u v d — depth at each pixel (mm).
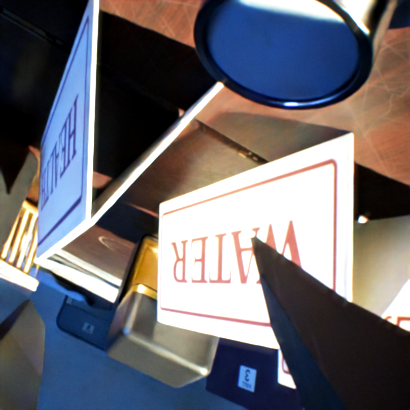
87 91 179
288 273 97
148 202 389
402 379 63
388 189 221
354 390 64
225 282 279
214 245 293
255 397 1275
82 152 184
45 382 3330
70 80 224
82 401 3372
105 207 175
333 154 202
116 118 278
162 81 222
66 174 222
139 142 293
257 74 53
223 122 231
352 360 69
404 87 162
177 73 212
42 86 283
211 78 204
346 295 193
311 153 216
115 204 435
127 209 433
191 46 191
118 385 3429
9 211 389
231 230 275
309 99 53
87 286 980
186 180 314
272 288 94
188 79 212
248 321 255
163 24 187
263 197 247
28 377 128
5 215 386
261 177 250
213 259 293
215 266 290
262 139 230
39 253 340
